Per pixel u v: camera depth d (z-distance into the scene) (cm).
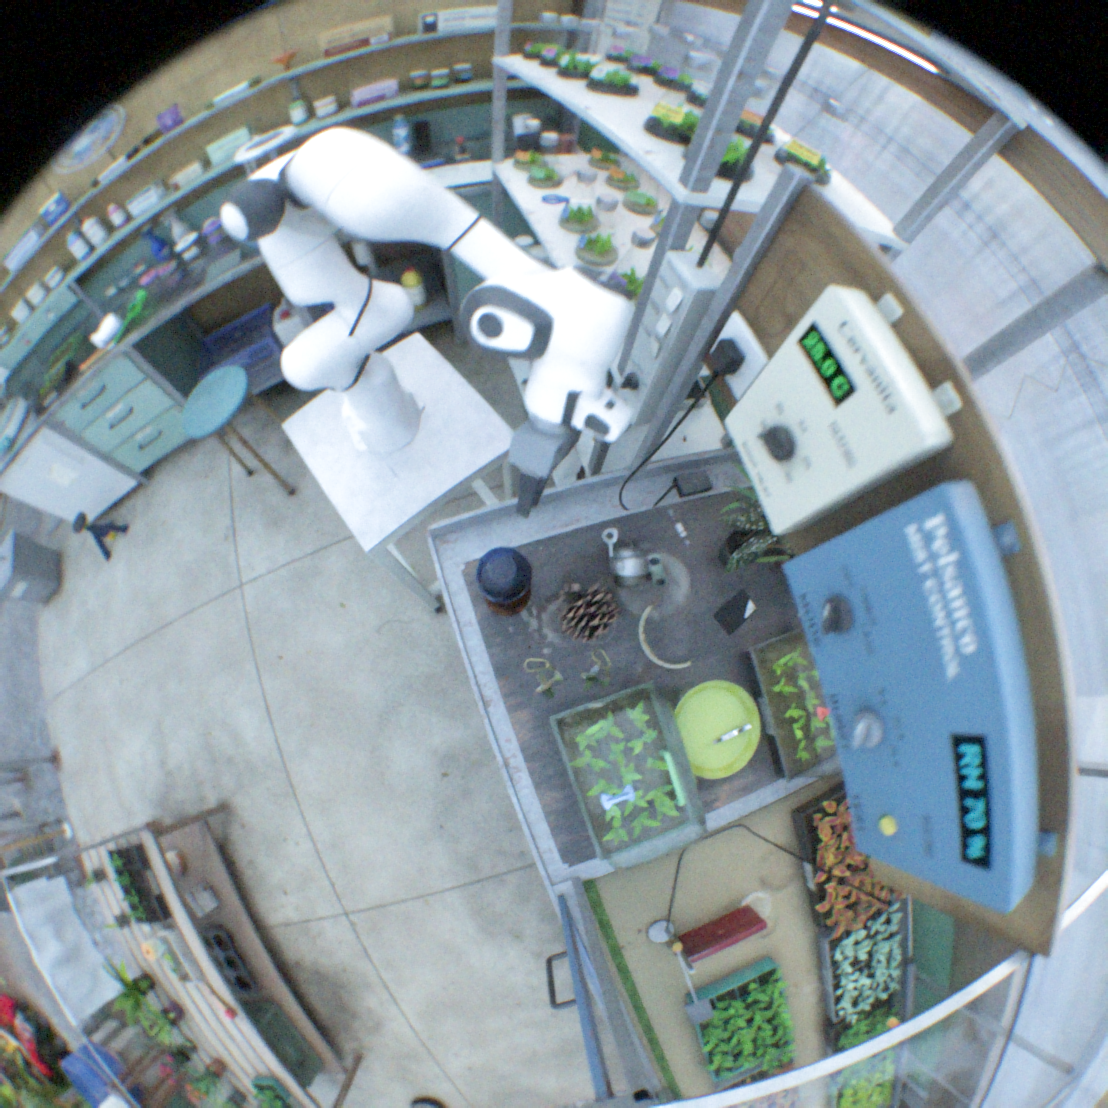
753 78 12.9
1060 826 20.8
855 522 39.4
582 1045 164.7
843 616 38.2
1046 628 21.1
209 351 135.8
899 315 22.4
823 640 44.3
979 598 23.4
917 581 29.1
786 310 34.0
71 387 70.9
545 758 91.6
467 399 93.9
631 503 97.4
